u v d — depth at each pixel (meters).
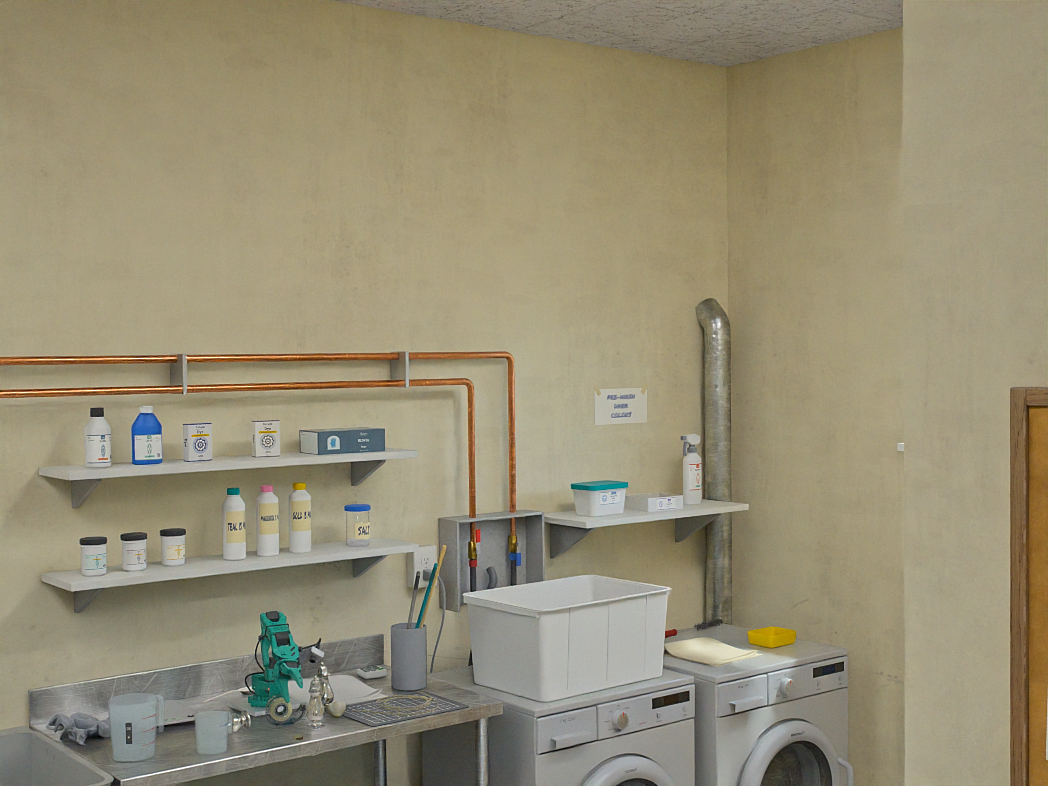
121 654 3.674
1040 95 1.658
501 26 4.368
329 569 4.059
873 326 4.562
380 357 4.093
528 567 4.483
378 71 4.132
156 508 3.727
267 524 3.778
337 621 4.079
